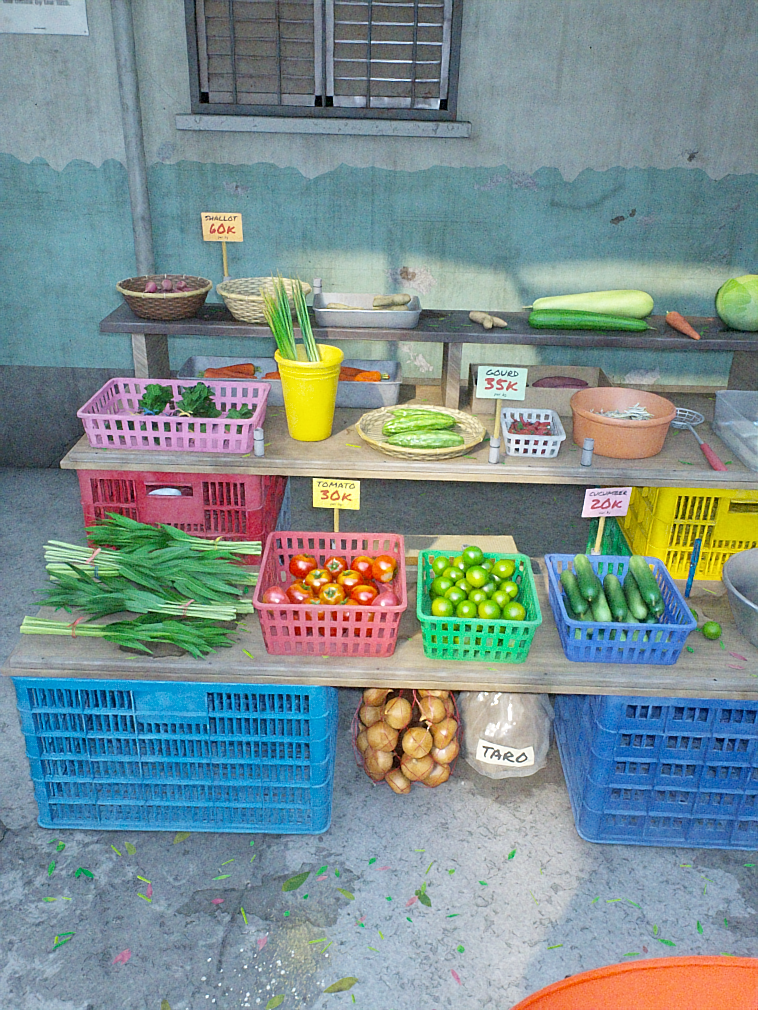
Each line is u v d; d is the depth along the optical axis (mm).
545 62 2776
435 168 2919
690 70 2778
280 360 1941
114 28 2685
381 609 1607
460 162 2910
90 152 2921
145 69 2808
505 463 1943
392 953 1563
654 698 1622
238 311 2131
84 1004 1466
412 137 2879
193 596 1687
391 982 1513
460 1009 1473
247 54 2763
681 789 1722
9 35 2775
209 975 1517
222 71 2786
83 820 1792
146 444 1982
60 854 1743
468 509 3196
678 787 1727
